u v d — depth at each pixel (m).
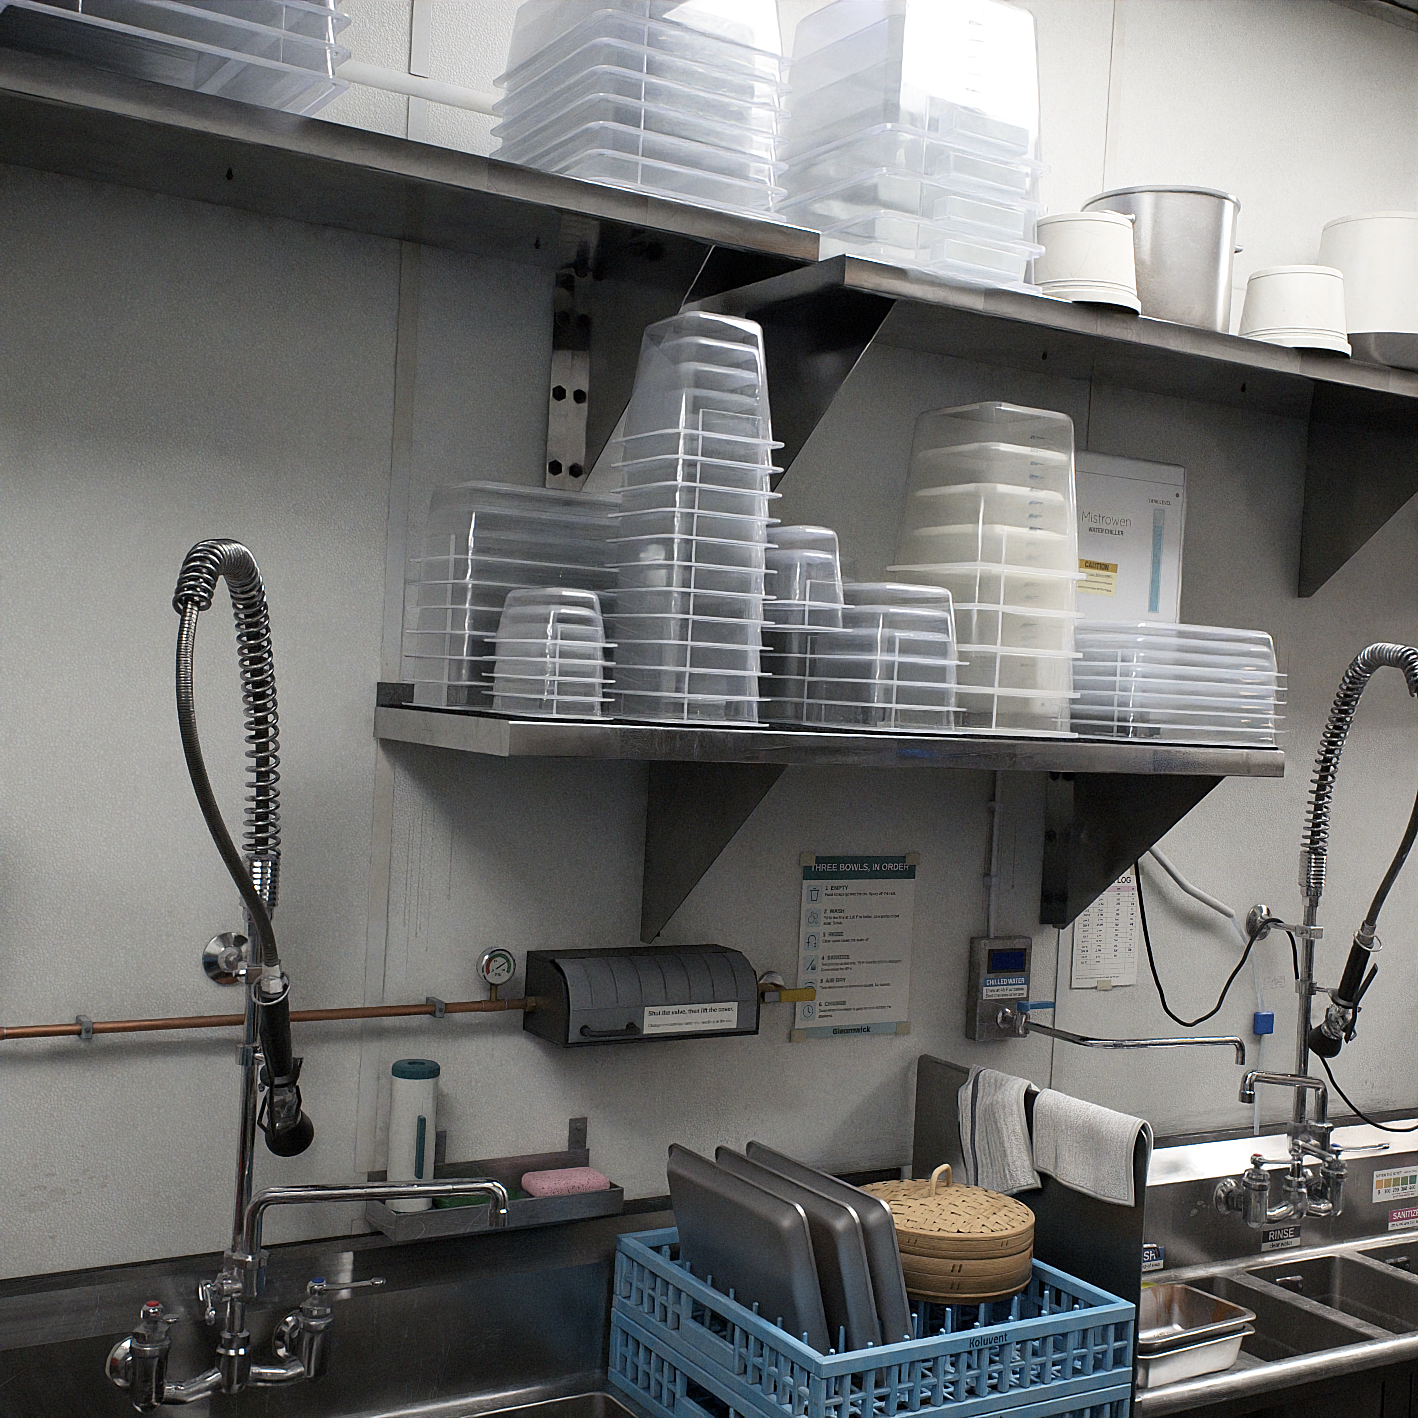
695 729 2.079
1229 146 3.083
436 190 2.053
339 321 2.267
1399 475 3.046
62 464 2.099
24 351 2.072
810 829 2.683
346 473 2.280
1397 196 3.316
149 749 2.165
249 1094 2.123
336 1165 2.312
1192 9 3.023
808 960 2.687
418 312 2.322
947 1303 2.298
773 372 2.508
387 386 2.304
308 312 2.245
